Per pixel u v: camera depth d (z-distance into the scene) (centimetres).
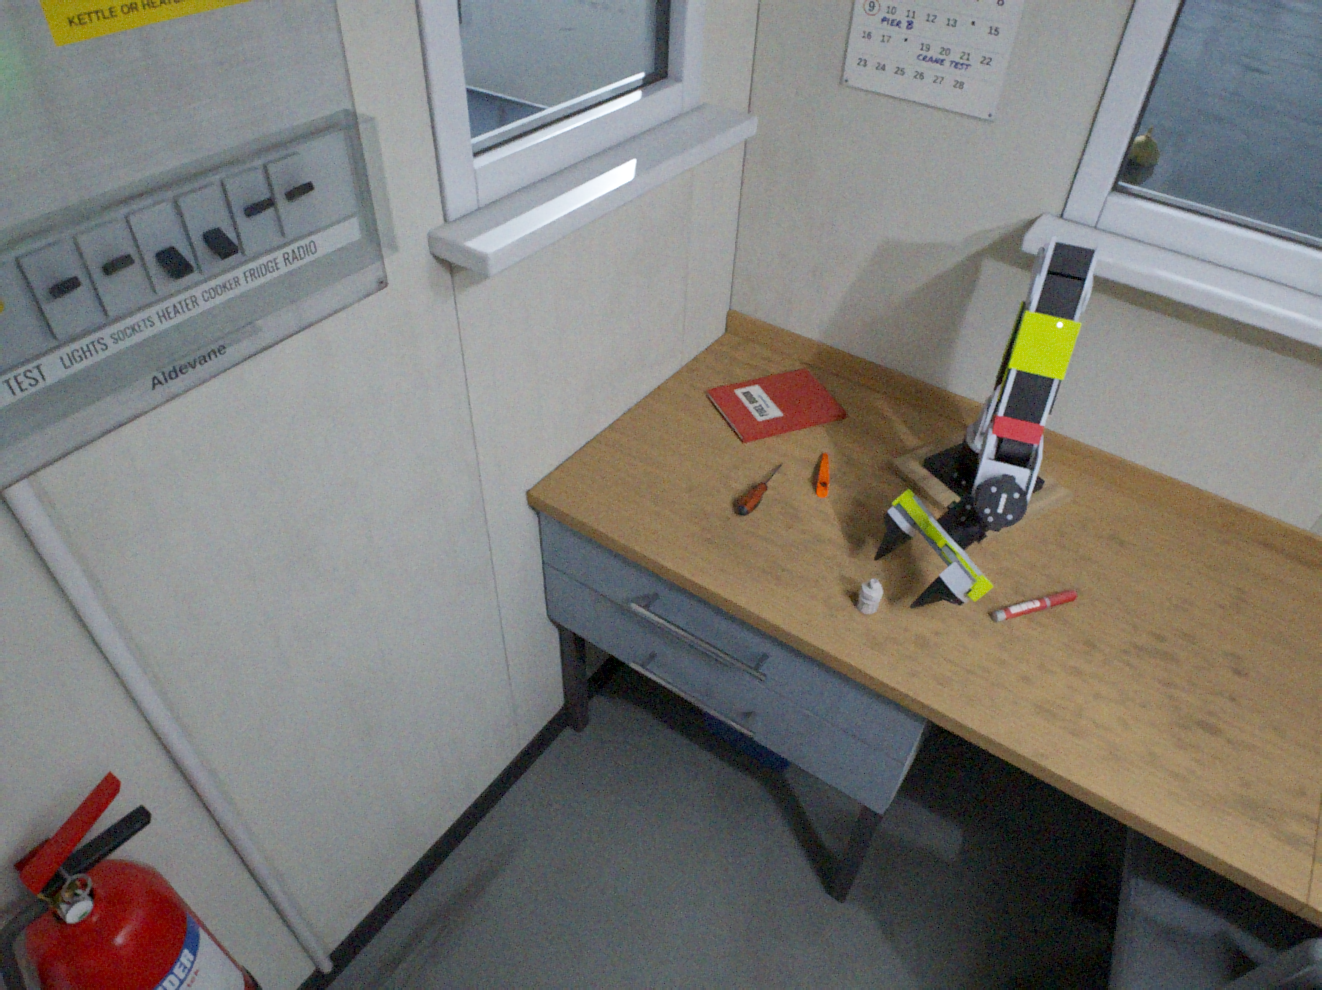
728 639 131.6
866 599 119.8
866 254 148.8
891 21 124.7
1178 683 113.7
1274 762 104.9
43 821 86.0
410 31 84.5
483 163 100.3
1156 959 112.7
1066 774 103.2
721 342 172.3
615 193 108.4
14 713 78.6
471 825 170.1
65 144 58.7
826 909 162.2
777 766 181.6
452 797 160.2
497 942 155.7
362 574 113.0
